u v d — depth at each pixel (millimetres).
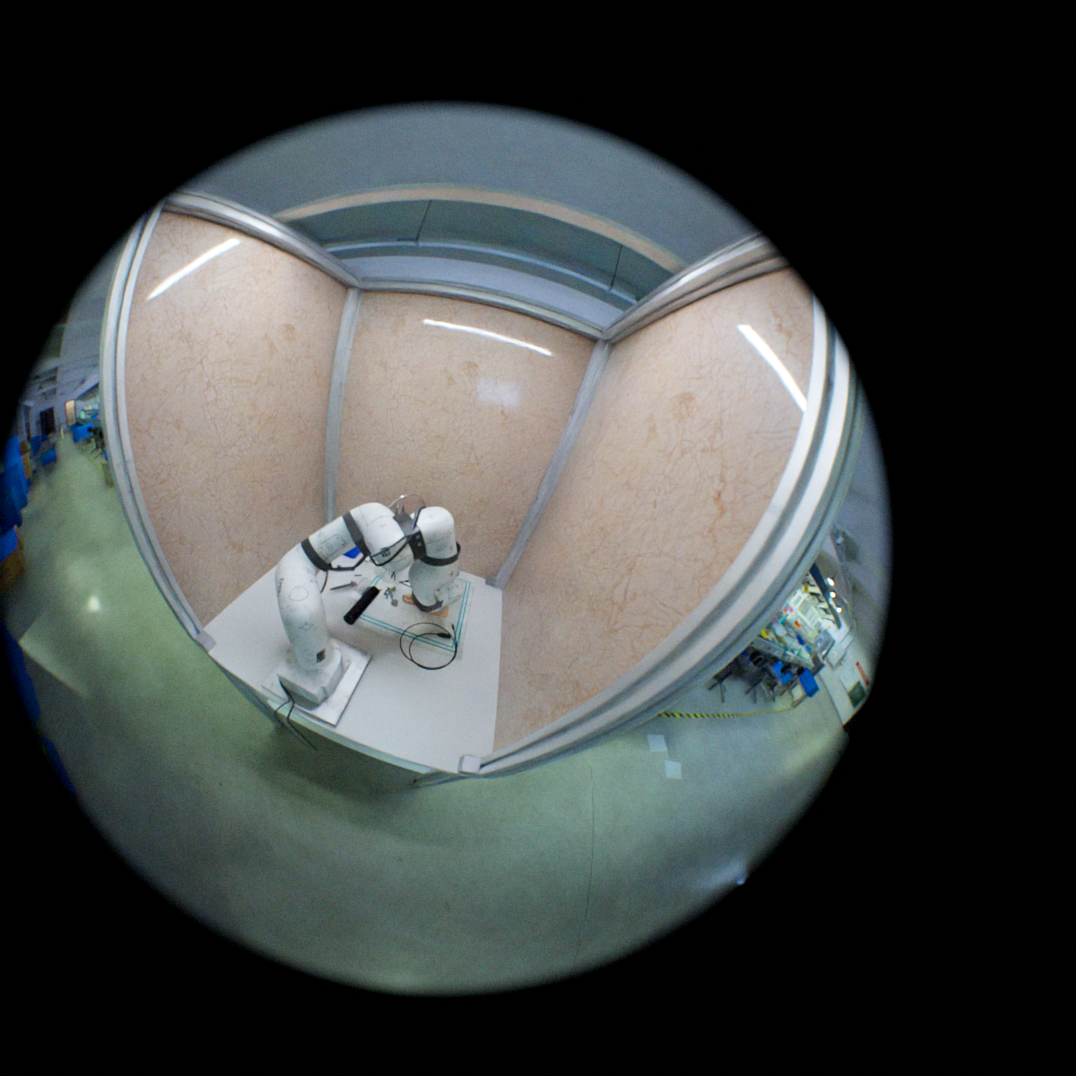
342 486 930
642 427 315
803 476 50
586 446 547
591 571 384
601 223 117
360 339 621
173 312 144
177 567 374
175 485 324
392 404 726
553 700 344
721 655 110
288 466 665
